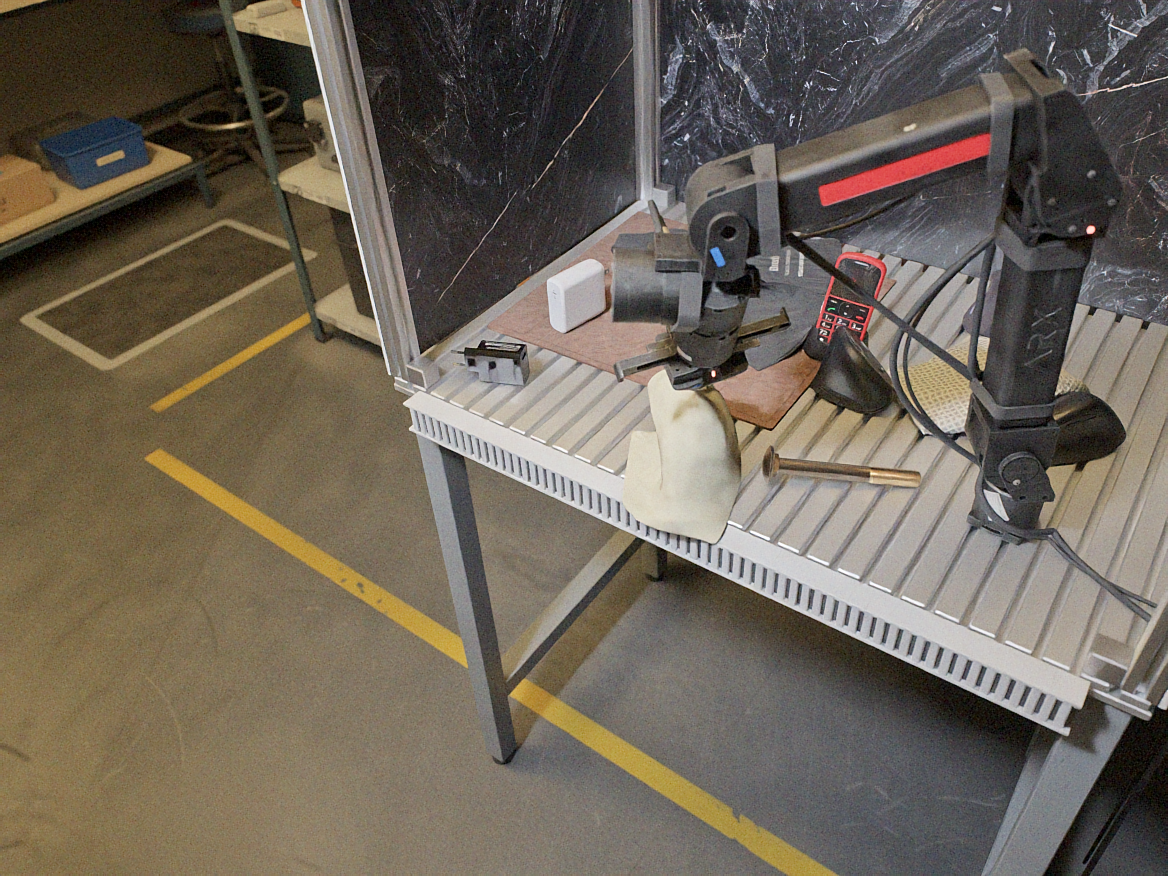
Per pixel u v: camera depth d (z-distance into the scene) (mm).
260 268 3274
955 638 834
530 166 1275
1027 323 759
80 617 2093
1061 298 743
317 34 917
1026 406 812
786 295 1257
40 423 2660
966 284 1300
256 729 1843
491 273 1286
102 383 2796
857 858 1582
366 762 1774
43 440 2598
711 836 1625
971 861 1567
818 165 683
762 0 1253
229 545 2241
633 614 2010
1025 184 697
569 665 1918
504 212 1263
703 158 1446
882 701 1812
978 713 1780
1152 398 1070
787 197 696
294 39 2185
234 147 3907
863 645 1915
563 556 2152
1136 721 1748
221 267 3299
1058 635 827
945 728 1760
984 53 1128
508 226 1281
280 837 1669
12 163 3269
